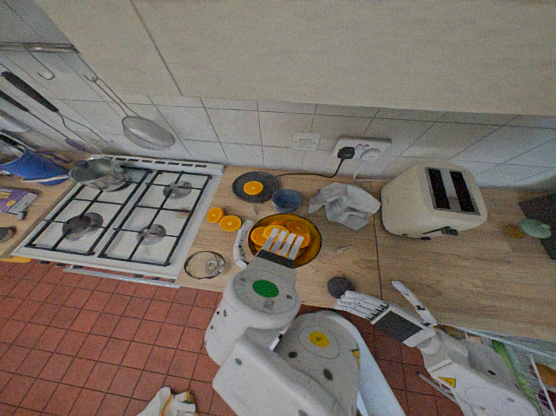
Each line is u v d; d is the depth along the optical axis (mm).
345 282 511
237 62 139
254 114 508
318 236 516
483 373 289
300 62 133
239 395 140
